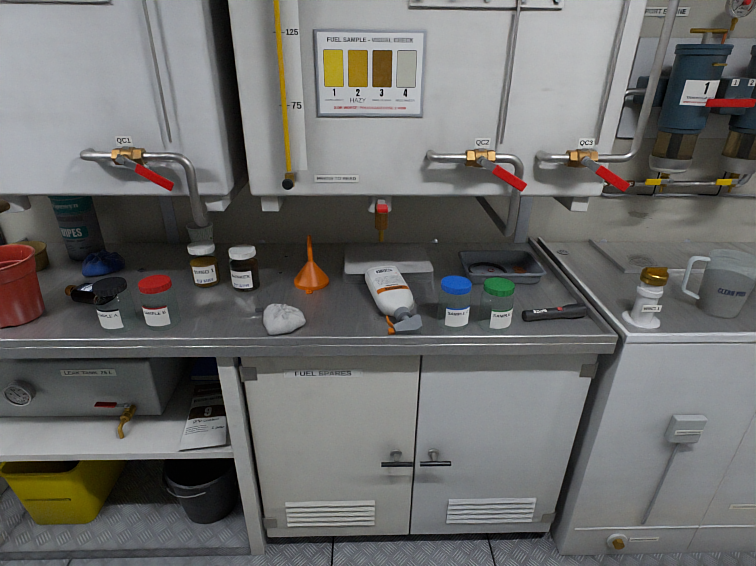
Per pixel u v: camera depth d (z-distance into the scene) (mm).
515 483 1345
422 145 1019
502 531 1443
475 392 1184
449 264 1462
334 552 1451
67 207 1375
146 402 1354
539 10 907
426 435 1248
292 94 939
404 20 908
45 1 875
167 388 1417
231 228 1579
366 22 908
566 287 1320
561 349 1085
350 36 914
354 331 1116
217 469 1610
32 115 970
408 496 1358
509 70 940
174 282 1334
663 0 1305
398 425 1229
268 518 1385
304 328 1125
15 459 1253
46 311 1184
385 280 1220
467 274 1351
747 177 1502
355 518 1391
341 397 1180
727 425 1212
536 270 1377
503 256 1462
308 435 1237
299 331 1113
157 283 1076
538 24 918
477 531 1440
